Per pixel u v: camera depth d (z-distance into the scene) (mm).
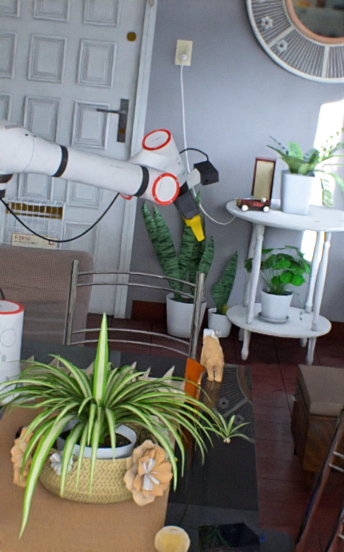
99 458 2641
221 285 6487
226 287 6545
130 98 6422
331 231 5971
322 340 6667
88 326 6473
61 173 3107
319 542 4352
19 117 6451
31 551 2411
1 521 2520
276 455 5078
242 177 6502
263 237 6572
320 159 6158
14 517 2544
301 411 4862
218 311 6530
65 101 6429
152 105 6424
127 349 6183
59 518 2562
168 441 2744
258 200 6170
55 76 6401
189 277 6487
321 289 6135
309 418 4661
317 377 4919
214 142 6463
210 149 6472
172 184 3281
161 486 2642
